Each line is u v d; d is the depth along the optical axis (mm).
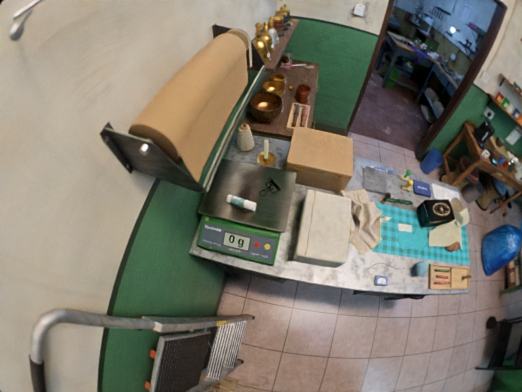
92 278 272
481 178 1828
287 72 1319
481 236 1572
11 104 77
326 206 710
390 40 2214
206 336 655
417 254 721
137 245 418
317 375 1108
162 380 376
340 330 1271
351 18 1034
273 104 1070
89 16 130
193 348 559
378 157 2002
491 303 1181
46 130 149
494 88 884
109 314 311
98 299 283
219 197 707
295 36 1287
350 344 1214
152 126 257
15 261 108
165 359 407
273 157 922
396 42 2051
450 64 1924
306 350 1207
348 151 789
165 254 557
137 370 383
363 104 2422
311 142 803
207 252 727
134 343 392
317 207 707
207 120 374
